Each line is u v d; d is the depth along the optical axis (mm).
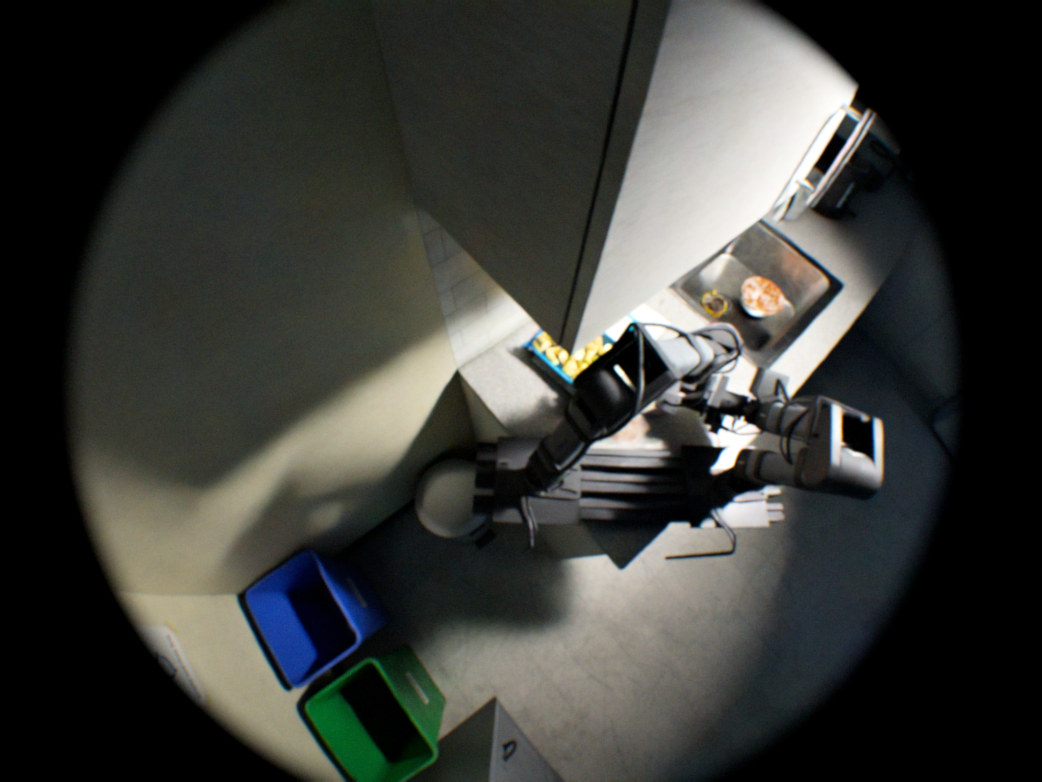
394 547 1674
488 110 297
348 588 1314
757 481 730
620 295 395
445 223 511
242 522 889
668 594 1599
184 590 929
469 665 1481
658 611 1571
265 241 452
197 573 914
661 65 177
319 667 1204
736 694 1418
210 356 513
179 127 301
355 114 410
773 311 1292
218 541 875
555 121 249
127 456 520
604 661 1490
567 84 222
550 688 1447
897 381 2049
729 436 958
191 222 375
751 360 1048
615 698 1428
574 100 225
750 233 1329
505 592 1604
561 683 1455
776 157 394
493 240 427
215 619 1004
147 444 535
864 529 1696
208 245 406
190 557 839
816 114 376
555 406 989
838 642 1479
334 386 754
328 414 809
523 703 1422
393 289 665
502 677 1464
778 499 1769
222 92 306
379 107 421
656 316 1105
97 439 459
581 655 1500
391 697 1418
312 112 378
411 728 1369
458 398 1191
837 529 1701
